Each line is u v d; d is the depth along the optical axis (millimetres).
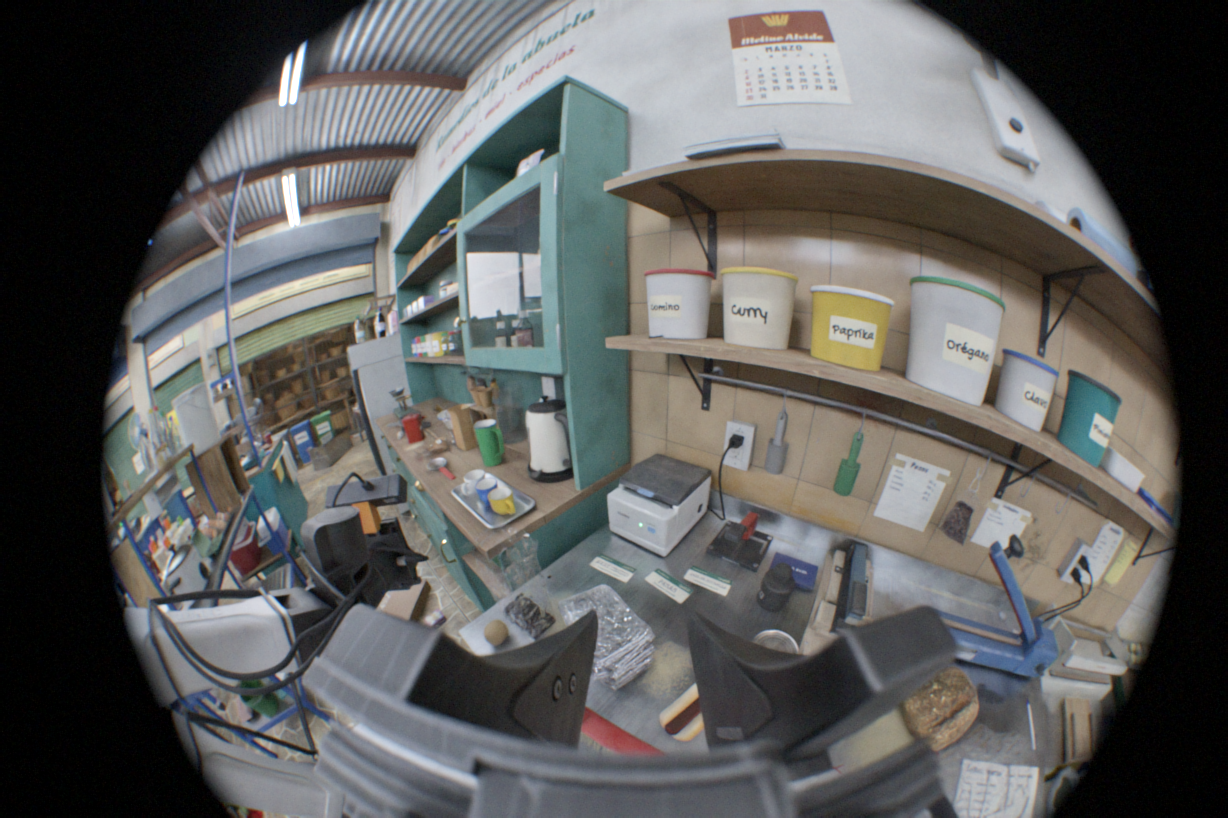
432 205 864
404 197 1532
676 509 674
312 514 1956
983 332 218
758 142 256
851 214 388
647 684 426
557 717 66
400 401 1604
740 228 549
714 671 83
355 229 1562
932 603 472
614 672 385
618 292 747
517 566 731
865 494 617
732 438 710
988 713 183
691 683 425
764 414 713
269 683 418
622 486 754
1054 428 234
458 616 1363
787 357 409
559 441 871
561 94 369
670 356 806
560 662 74
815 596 565
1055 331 170
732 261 598
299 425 2773
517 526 716
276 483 1311
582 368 736
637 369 888
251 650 66
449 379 1738
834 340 388
